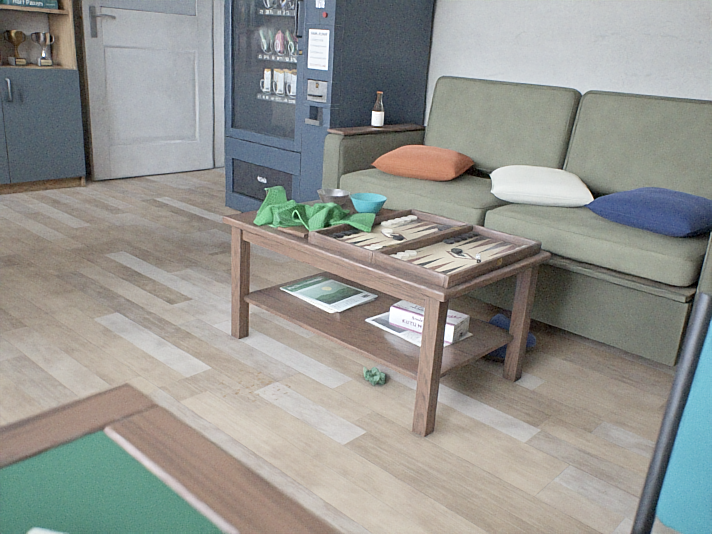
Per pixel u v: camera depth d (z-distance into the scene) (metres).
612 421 1.975
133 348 2.214
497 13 3.303
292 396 1.985
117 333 2.313
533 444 1.830
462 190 2.789
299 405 1.939
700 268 2.147
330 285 2.419
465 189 2.814
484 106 3.178
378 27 3.234
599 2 2.970
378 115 3.210
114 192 4.227
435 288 1.688
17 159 3.951
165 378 2.039
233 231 2.225
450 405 1.996
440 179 2.883
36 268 2.860
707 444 0.569
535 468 1.726
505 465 1.729
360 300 2.298
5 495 0.383
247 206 3.701
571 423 1.948
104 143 4.444
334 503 1.543
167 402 1.910
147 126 4.642
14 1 3.783
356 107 3.266
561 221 2.394
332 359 2.230
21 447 0.420
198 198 4.228
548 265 2.437
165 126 4.743
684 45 2.778
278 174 3.493
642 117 2.704
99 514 0.372
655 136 2.681
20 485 0.391
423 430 1.818
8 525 0.361
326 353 2.269
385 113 3.435
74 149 4.179
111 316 2.443
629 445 1.860
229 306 2.602
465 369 2.225
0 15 3.975
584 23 3.030
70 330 2.312
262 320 2.496
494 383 2.146
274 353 2.244
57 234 3.327
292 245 2.006
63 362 2.095
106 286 2.717
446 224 2.245
